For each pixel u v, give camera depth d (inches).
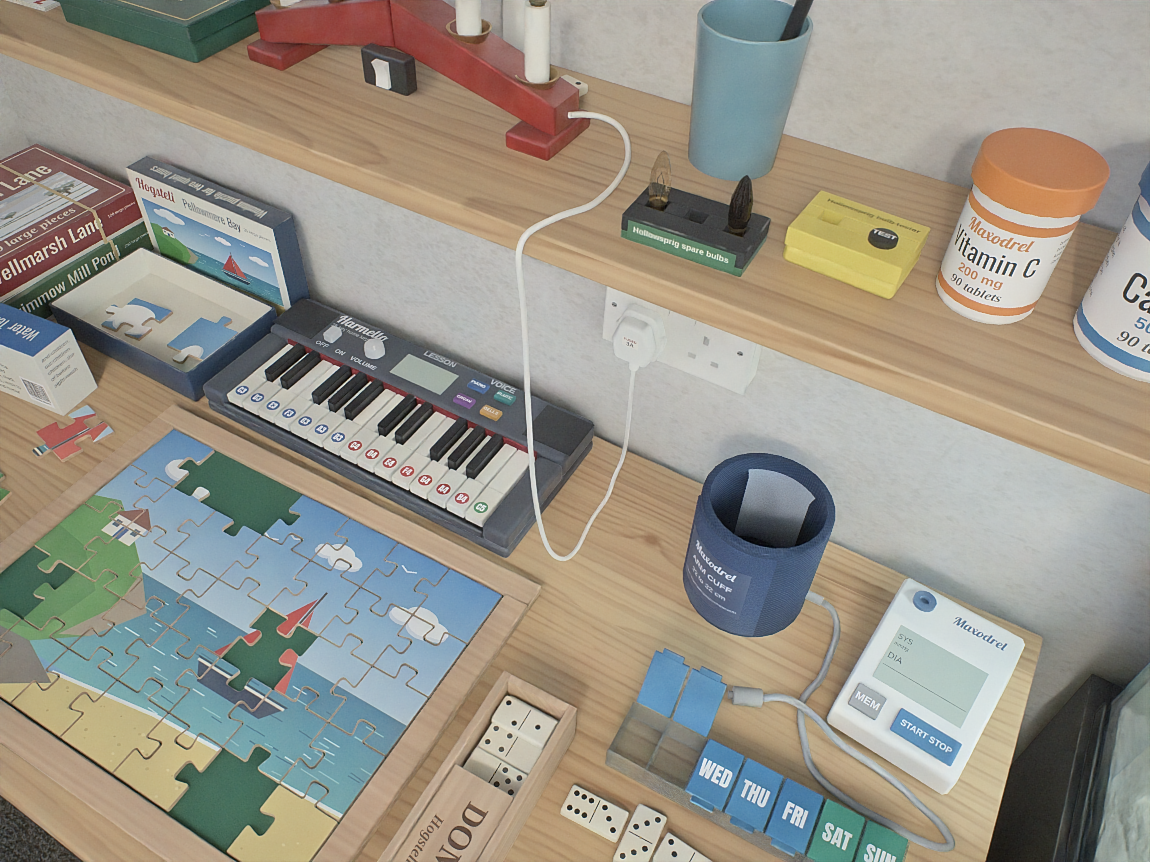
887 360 19.54
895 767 29.20
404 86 25.65
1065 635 33.16
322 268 42.98
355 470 35.75
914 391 19.51
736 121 23.06
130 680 30.02
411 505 35.20
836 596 33.62
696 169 24.70
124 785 27.58
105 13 28.44
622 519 35.79
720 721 30.10
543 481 34.95
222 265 42.79
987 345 19.99
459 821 25.89
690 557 31.98
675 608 33.05
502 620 31.90
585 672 31.18
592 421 39.61
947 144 24.60
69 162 45.57
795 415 33.36
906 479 32.51
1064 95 22.42
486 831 25.73
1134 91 21.61
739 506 33.52
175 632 31.29
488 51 24.63
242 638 31.35
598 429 39.73
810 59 25.10
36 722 29.09
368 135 25.42
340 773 28.10
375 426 36.81
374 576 33.11
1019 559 32.09
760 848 27.34
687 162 24.94
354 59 28.64
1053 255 19.21
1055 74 22.24
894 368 19.43
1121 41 21.13
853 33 24.09
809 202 23.74
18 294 41.11
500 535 33.22
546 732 28.08
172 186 40.98
